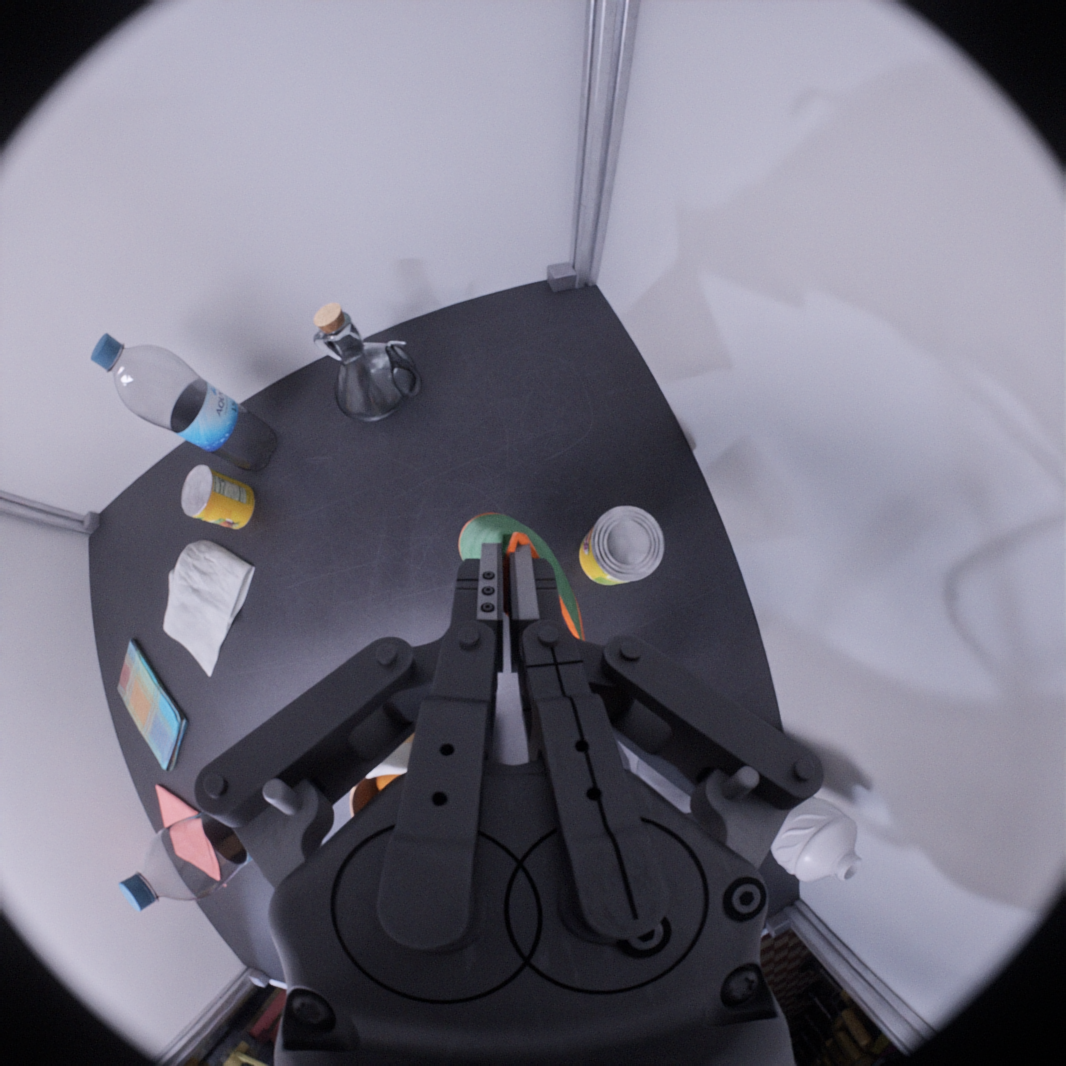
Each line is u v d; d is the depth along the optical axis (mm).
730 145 161
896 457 172
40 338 139
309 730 56
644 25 103
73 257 109
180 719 406
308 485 490
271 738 53
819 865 170
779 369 264
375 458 494
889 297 126
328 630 451
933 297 94
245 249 280
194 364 390
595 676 79
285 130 166
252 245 280
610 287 505
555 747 55
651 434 489
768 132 122
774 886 341
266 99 119
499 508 475
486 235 422
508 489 479
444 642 80
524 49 153
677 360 426
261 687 436
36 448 245
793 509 313
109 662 439
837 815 201
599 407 498
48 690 262
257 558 472
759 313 255
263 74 90
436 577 461
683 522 465
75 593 421
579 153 305
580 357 514
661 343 445
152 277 223
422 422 501
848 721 265
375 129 213
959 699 125
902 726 185
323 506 483
